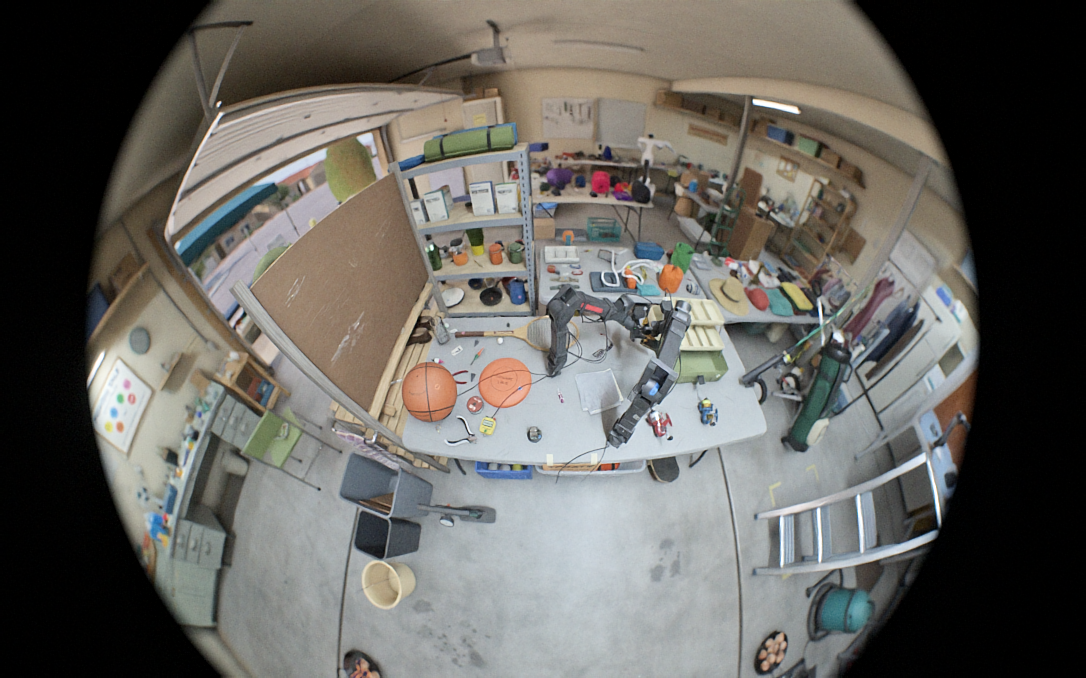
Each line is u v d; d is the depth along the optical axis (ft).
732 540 3.019
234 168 2.764
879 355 2.229
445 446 2.918
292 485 4.028
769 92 3.797
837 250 6.047
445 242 11.847
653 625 2.290
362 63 4.104
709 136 12.328
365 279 2.535
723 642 1.498
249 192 6.392
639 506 4.037
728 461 4.231
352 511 3.943
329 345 1.962
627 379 3.419
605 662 1.920
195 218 2.375
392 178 2.804
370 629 2.123
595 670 1.822
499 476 4.476
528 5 3.103
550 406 3.245
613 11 3.108
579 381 3.418
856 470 2.410
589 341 3.936
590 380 3.402
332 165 13.665
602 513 4.059
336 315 2.067
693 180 10.087
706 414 2.765
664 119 12.359
